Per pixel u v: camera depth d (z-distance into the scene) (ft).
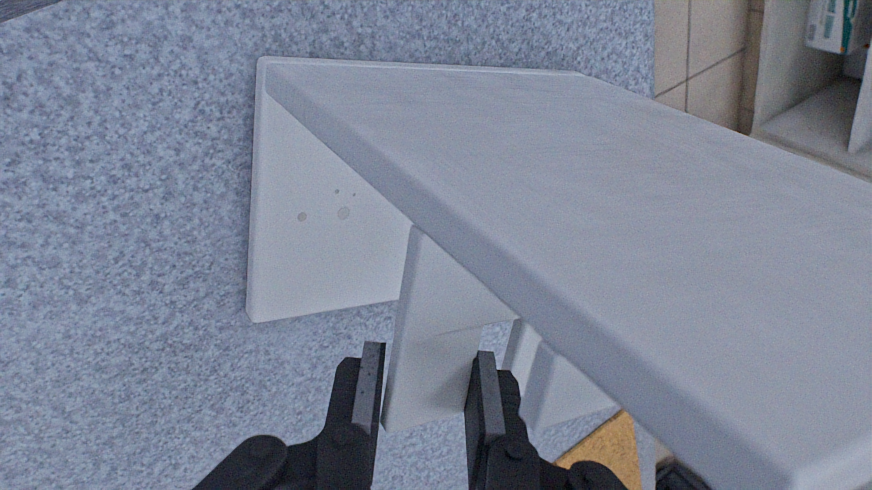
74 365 0.901
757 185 0.657
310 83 0.739
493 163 0.585
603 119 0.812
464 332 0.601
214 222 0.909
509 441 0.528
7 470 0.922
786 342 0.376
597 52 1.126
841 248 0.532
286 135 0.861
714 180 0.649
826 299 0.438
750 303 0.414
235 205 0.913
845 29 5.343
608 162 0.646
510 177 0.558
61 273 0.834
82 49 0.732
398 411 0.605
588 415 1.684
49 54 0.718
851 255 0.521
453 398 0.638
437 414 0.636
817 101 6.072
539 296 0.405
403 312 0.559
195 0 0.768
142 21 0.750
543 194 0.534
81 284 0.854
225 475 0.470
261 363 1.065
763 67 5.607
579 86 0.983
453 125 0.677
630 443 1.854
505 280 0.433
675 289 0.415
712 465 0.310
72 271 0.840
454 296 0.573
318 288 1.003
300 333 1.078
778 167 0.736
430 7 0.926
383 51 0.920
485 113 0.744
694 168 0.677
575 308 0.380
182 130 0.829
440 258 0.543
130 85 0.774
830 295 0.445
